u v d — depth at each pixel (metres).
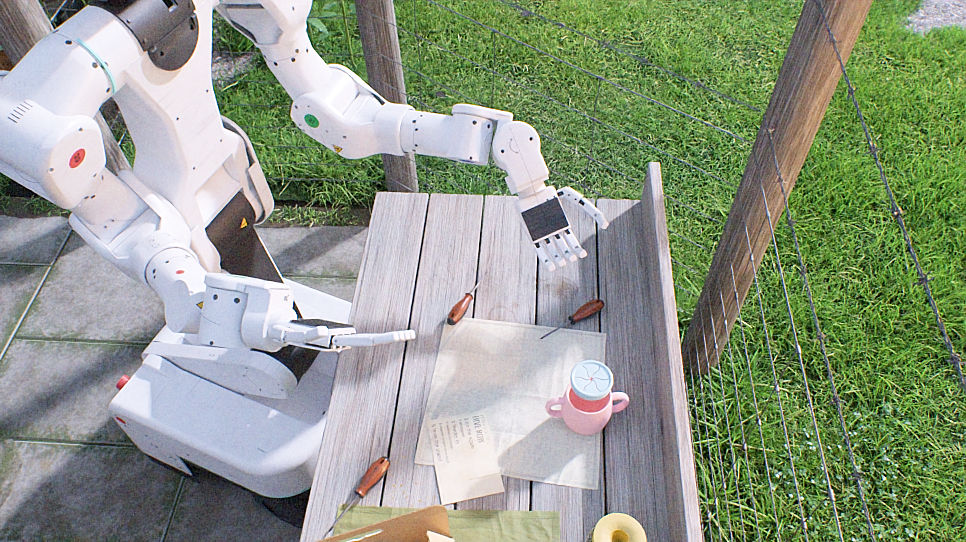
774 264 2.448
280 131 2.936
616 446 1.230
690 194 2.679
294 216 2.679
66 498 2.044
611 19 3.367
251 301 0.978
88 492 2.053
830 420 2.109
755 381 2.177
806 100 1.405
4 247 2.629
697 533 1.028
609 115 2.943
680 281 2.419
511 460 1.218
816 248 2.505
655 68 3.130
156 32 1.016
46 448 2.140
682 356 2.213
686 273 2.454
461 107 1.288
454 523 1.156
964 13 3.325
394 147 1.343
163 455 1.926
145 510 2.016
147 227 1.173
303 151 2.883
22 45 2.108
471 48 3.240
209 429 1.741
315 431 1.729
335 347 0.959
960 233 2.453
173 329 1.047
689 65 3.114
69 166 0.959
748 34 3.258
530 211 1.326
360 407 1.289
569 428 1.250
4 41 2.099
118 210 1.175
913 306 2.329
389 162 2.551
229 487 2.050
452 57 3.227
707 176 2.727
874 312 2.284
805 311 2.313
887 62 3.111
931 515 1.936
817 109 1.423
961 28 3.226
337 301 1.962
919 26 3.275
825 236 2.518
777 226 2.479
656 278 1.345
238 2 1.203
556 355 1.340
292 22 1.230
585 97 3.024
